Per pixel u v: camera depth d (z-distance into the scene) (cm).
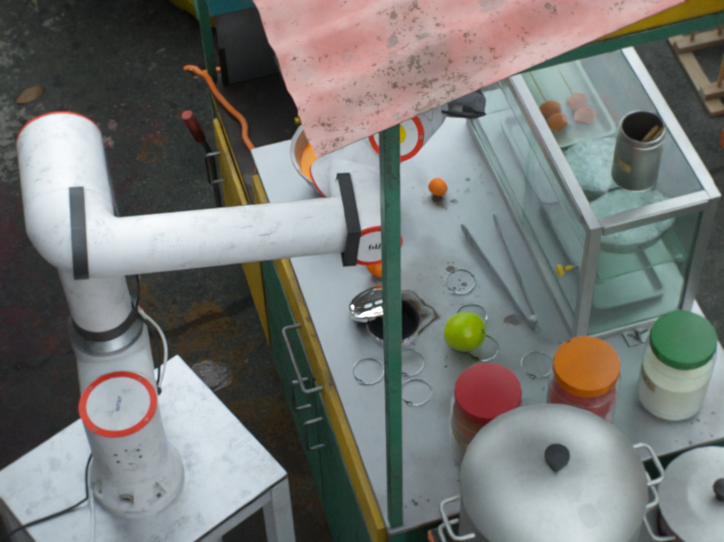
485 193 282.9
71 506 247.4
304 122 166.4
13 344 370.8
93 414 233.5
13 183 402.3
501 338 263.0
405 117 162.1
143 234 204.3
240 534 338.0
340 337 264.0
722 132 401.4
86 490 247.9
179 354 367.7
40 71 427.2
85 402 234.9
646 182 240.2
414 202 282.0
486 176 285.4
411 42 168.2
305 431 281.4
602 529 205.3
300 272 272.8
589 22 163.5
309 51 171.1
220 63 332.3
